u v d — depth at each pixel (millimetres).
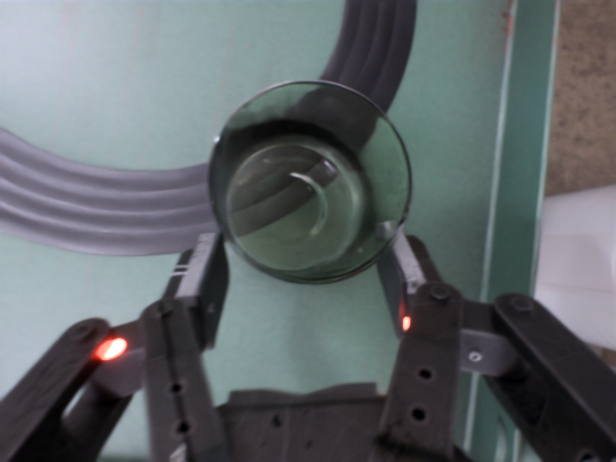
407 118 219
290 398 79
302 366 203
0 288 187
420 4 225
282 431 72
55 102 196
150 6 205
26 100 195
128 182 197
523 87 213
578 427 73
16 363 186
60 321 190
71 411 99
